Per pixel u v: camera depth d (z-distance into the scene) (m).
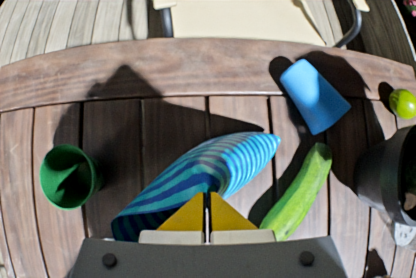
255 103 0.371
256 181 0.358
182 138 0.353
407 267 0.378
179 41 0.368
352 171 0.379
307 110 0.339
